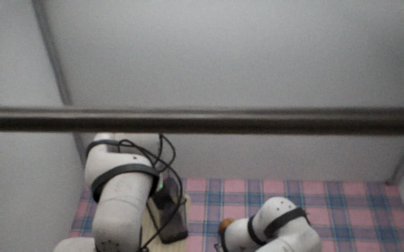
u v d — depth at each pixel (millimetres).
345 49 1140
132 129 412
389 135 392
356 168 1464
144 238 1400
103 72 1259
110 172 720
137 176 718
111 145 792
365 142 1374
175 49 1182
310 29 1106
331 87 1232
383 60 1155
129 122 406
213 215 1450
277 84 1239
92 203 1518
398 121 379
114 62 1230
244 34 1132
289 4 1063
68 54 1223
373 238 1350
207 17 1106
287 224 890
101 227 653
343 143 1385
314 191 1493
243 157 1470
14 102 1026
